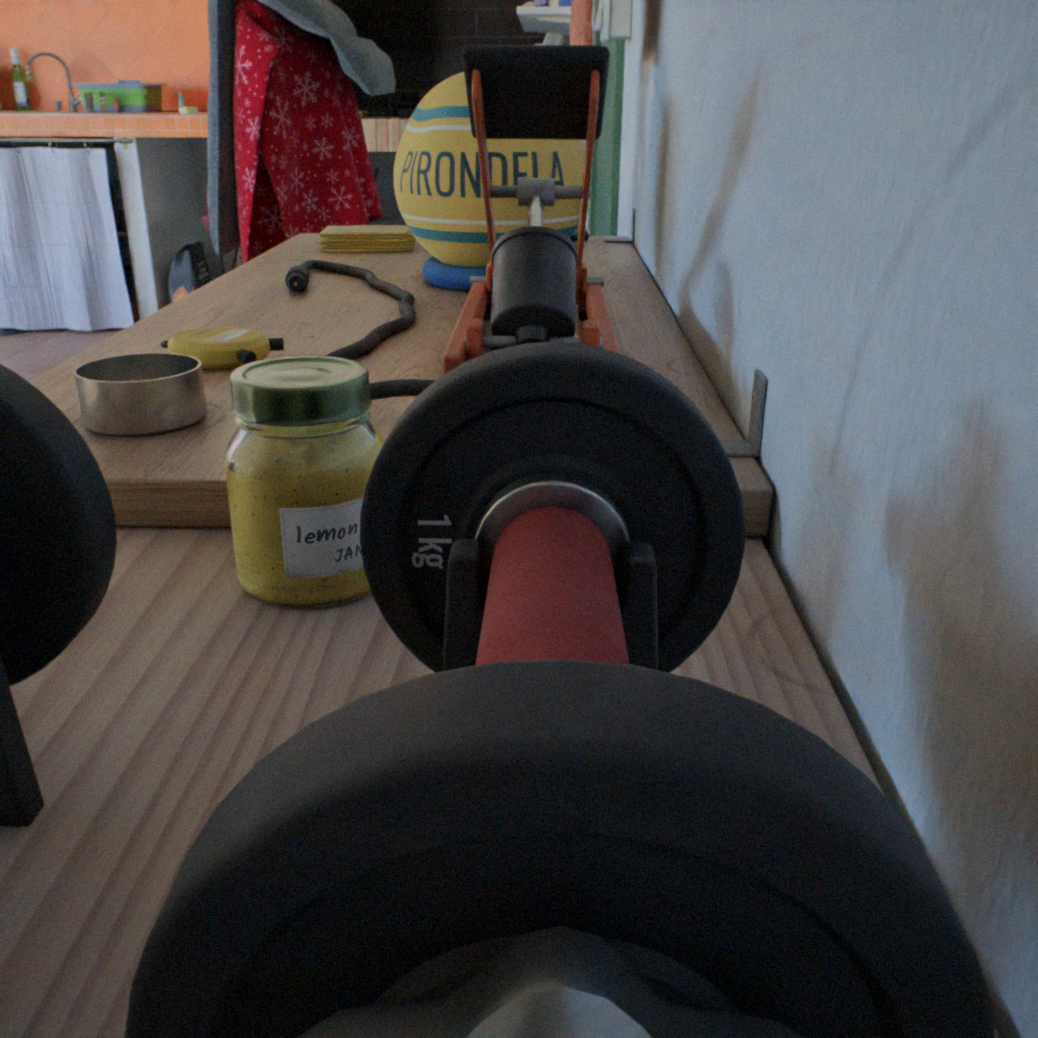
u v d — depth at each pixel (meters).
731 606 0.418
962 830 0.261
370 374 0.661
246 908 0.111
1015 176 0.237
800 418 0.433
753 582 0.439
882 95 0.333
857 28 0.361
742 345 0.562
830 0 0.397
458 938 0.116
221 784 0.308
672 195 0.887
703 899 0.113
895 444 0.316
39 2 4.802
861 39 0.356
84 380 0.530
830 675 0.382
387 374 0.661
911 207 0.305
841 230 0.377
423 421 0.263
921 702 0.291
